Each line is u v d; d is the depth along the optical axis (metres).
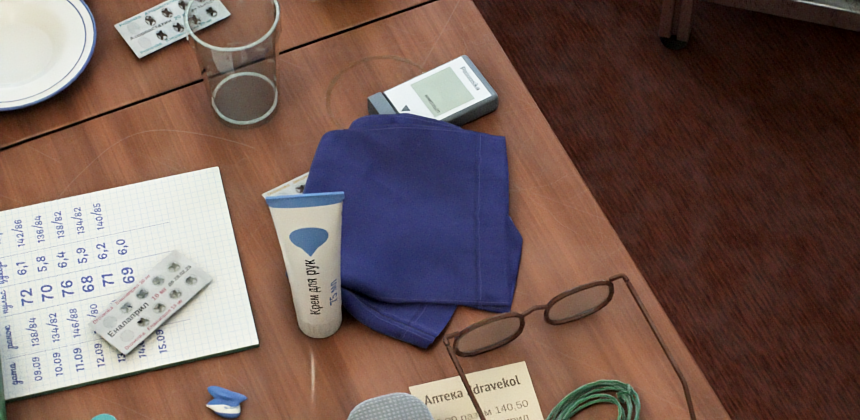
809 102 2.395
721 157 2.346
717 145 2.357
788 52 2.446
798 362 2.165
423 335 1.300
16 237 1.363
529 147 1.409
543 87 2.421
